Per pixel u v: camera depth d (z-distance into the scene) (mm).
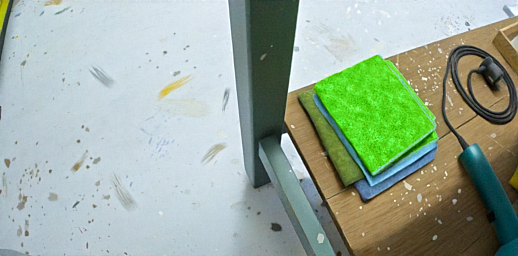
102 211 627
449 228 375
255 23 261
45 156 683
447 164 419
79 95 764
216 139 705
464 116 456
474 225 374
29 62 829
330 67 796
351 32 855
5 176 654
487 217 352
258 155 508
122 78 785
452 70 492
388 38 849
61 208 625
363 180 398
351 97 425
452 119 453
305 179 664
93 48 839
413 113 415
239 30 289
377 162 381
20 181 650
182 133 712
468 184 403
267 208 636
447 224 378
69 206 628
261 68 319
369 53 820
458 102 469
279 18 267
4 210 612
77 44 851
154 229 613
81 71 801
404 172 408
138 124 723
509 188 396
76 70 803
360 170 397
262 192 651
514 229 313
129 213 627
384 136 399
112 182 658
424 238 371
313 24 866
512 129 445
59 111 742
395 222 383
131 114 735
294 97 469
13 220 602
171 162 681
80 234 601
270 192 651
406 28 872
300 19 875
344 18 881
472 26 901
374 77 442
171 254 591
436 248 364
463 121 452
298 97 458
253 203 641
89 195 642
